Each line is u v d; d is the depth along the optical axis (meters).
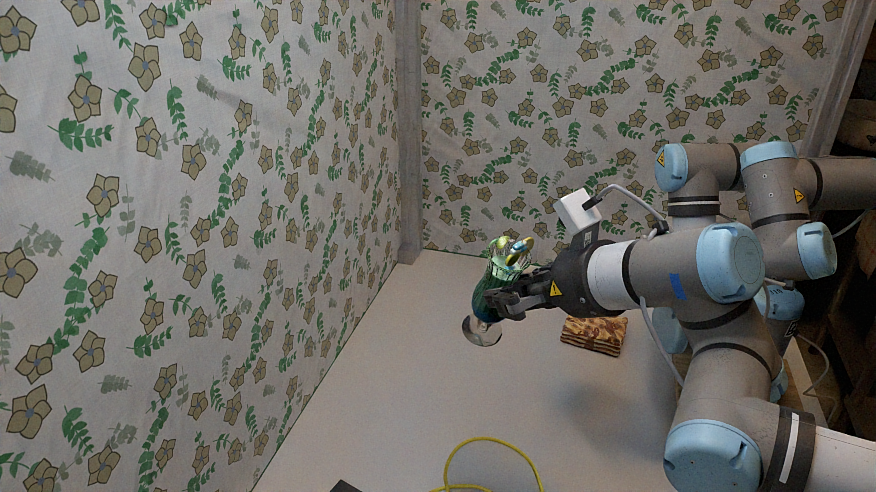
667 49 1.015
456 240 1.346
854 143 1.915
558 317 1.155
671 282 0.450
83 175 0.451
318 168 0.864
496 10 1.062
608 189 0.509
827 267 0.589
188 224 0.589
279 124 0.736
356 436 0.890
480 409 0.941
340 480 0.819
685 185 0.836
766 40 0.962
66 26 0.413
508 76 1.119
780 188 0.624
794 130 1.022
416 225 1.308
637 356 1.054
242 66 0.639
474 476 0.828
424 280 1.267
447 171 1.261
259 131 0.693
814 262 0.592
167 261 0.566
